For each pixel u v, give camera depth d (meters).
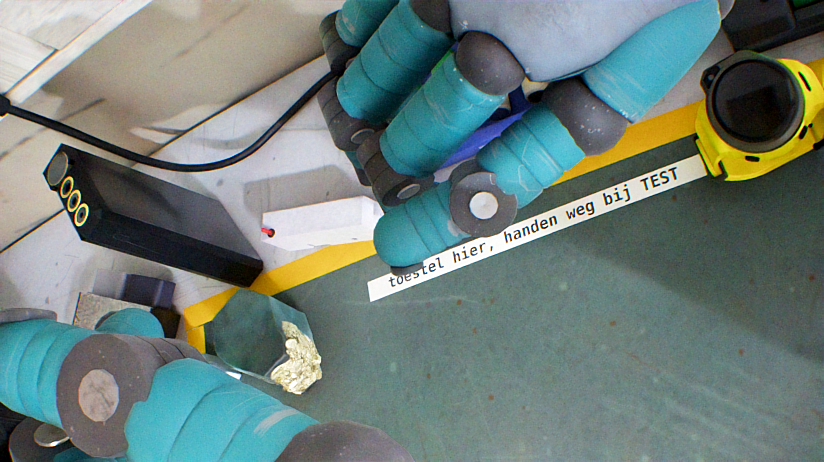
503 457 0.417
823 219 0.337
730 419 0.353
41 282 0.682
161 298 0.559
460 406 0.436
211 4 0.475
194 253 0.485
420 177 0.228
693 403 0.365
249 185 0.550
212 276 0.507
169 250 0.473
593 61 0.194
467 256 0.446
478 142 0.419
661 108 0.392
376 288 0.478
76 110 0.557
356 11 0.229
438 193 0.220
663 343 0.377
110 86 0.538
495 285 0.434
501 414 0.422
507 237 0.434
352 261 0.490
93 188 0.444
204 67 0.535
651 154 0.392
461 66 0.199
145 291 0.561
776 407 0.341
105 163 0.481
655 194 0.389
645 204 0.391
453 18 0.197
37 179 0.635
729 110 0.319
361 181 0.270
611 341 0.393
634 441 0.379
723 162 0.353
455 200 0.215
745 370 0.352
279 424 0.110
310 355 0.475
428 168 0.224
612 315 0.394
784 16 0.329
